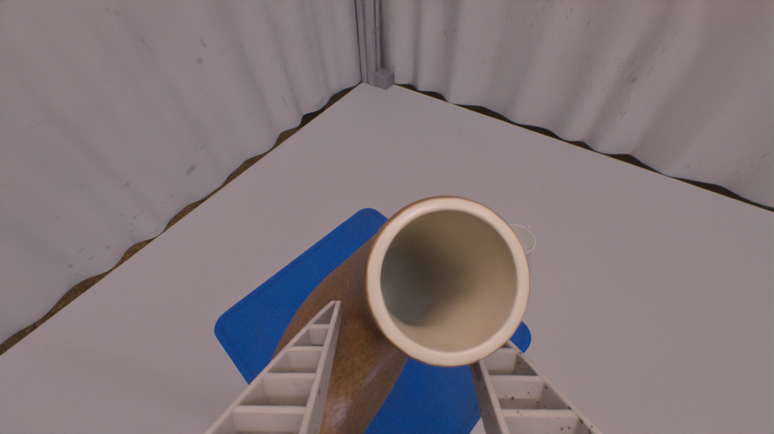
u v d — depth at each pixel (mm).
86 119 433
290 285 508
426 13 718
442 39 749
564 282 510
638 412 400
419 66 815
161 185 558
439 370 429
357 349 150
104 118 448
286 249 554
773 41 463
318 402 110
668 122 608
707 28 502
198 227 586
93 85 421
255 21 574
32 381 430
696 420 395
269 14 593
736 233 565
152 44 463
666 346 449
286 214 602
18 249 435
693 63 541
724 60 508
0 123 365
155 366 440
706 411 400
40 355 450
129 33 430
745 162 588
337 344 158
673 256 538
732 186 621
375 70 851
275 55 635
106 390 422
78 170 439
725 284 505
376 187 643
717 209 599
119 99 448
